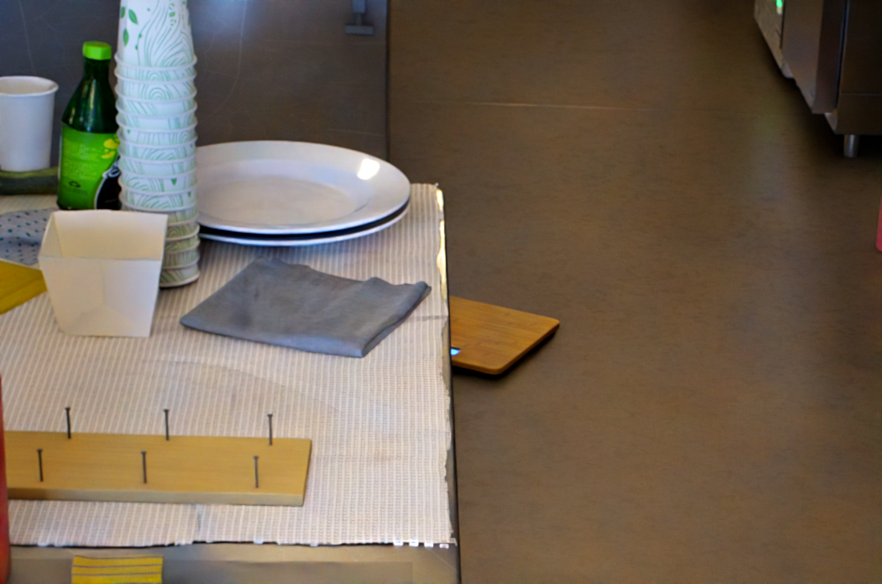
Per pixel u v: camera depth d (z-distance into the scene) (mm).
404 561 1878
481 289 4861
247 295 2330
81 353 2194
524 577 3752
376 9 3773
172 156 2288
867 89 5733
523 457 4151
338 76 3819
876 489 4142
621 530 3925
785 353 4673
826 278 5071
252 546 1881
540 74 6301
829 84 5718
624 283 4953
